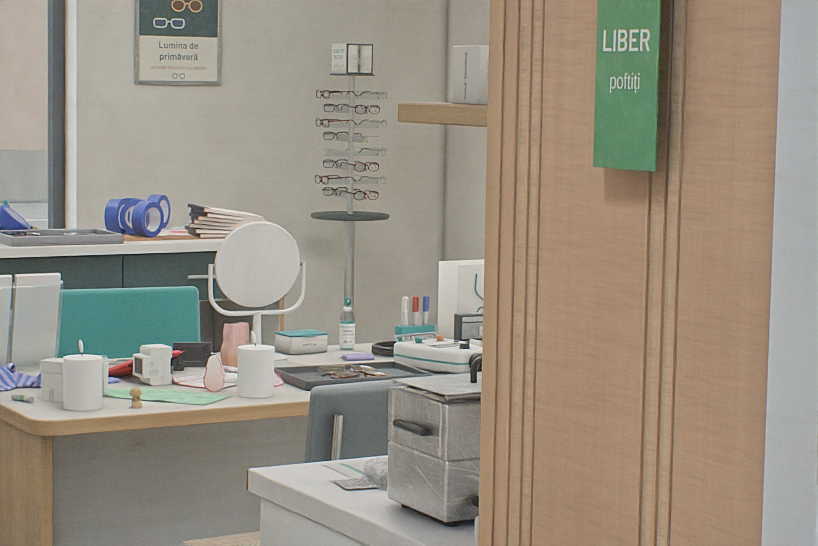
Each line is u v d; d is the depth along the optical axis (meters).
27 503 3.722
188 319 4.942
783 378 1.526
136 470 4.153
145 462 4.162
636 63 1.652
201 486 4.235
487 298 1.921
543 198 1.834
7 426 3.812
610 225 1.741
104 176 8.276
